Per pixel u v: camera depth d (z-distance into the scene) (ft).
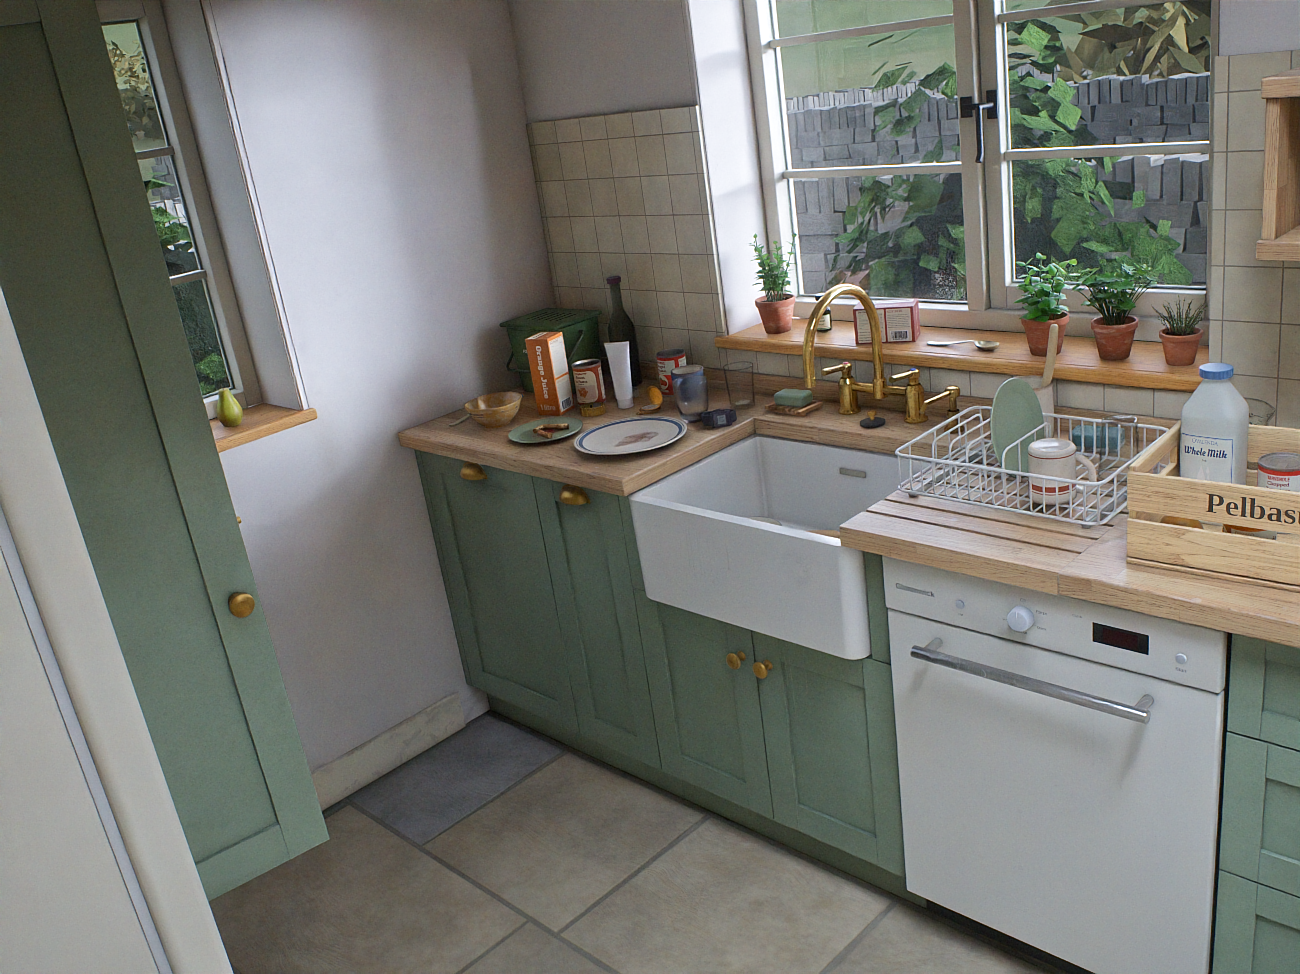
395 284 9.861
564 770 10.183
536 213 10.821
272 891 9.134
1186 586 5.575
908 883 7.621
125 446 5.183
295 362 9.317
